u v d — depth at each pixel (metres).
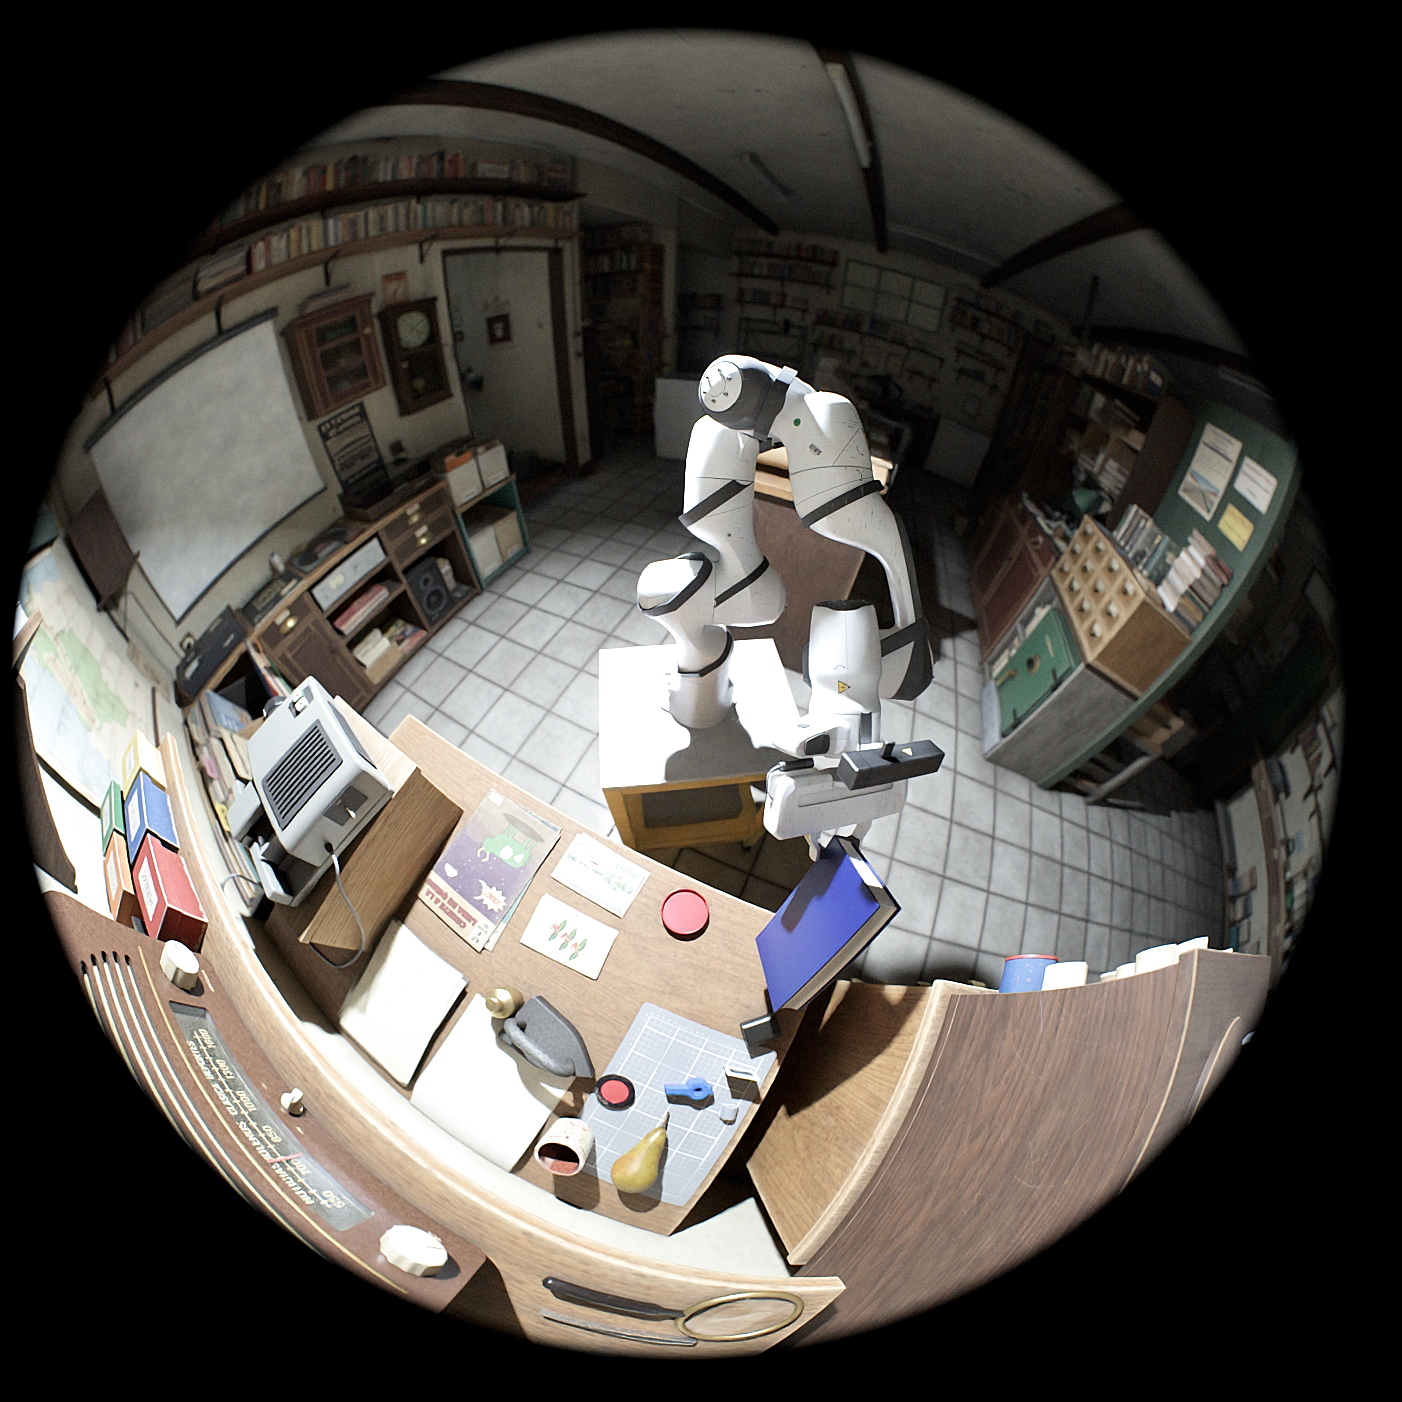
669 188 1.725
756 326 4.185
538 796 1.566
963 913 1.254
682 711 0.876
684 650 0.729
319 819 0.375
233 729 0.785
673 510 3.010
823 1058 0.457
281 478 1.077
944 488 4.068
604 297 2.987
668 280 2.857
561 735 1.747
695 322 4.439
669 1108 0.395
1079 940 1.050
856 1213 0.129
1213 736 1.349
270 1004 0.130
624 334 3.393
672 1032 0.480
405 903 0.567
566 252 1.680
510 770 1.629
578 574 2.458
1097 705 1.119
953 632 2.294
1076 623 1.166
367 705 1.784
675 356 3.726
